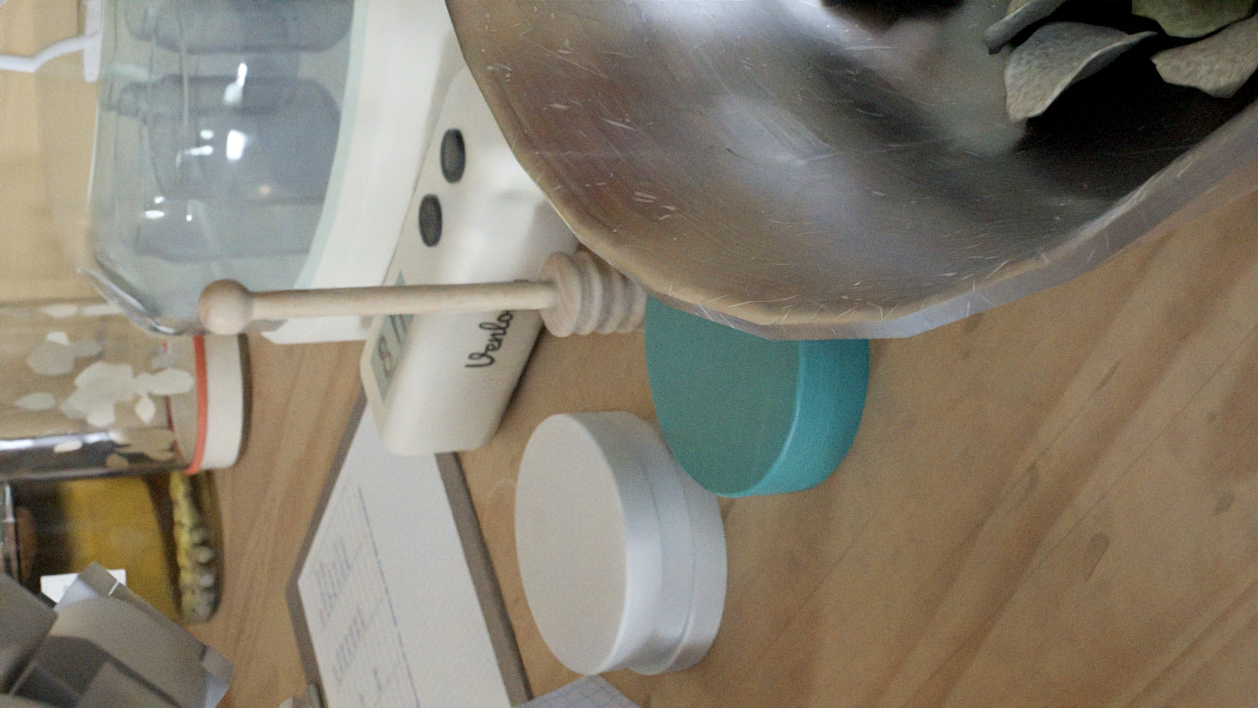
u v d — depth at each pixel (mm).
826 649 319
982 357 271
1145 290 234
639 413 387
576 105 215
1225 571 222
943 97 209
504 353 422
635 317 369
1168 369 231
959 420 277
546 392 436
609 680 412
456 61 393
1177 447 230
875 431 300
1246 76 160
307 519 669
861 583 307
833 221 182
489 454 477
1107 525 245
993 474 270
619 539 342
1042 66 195
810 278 163
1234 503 220
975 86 207
